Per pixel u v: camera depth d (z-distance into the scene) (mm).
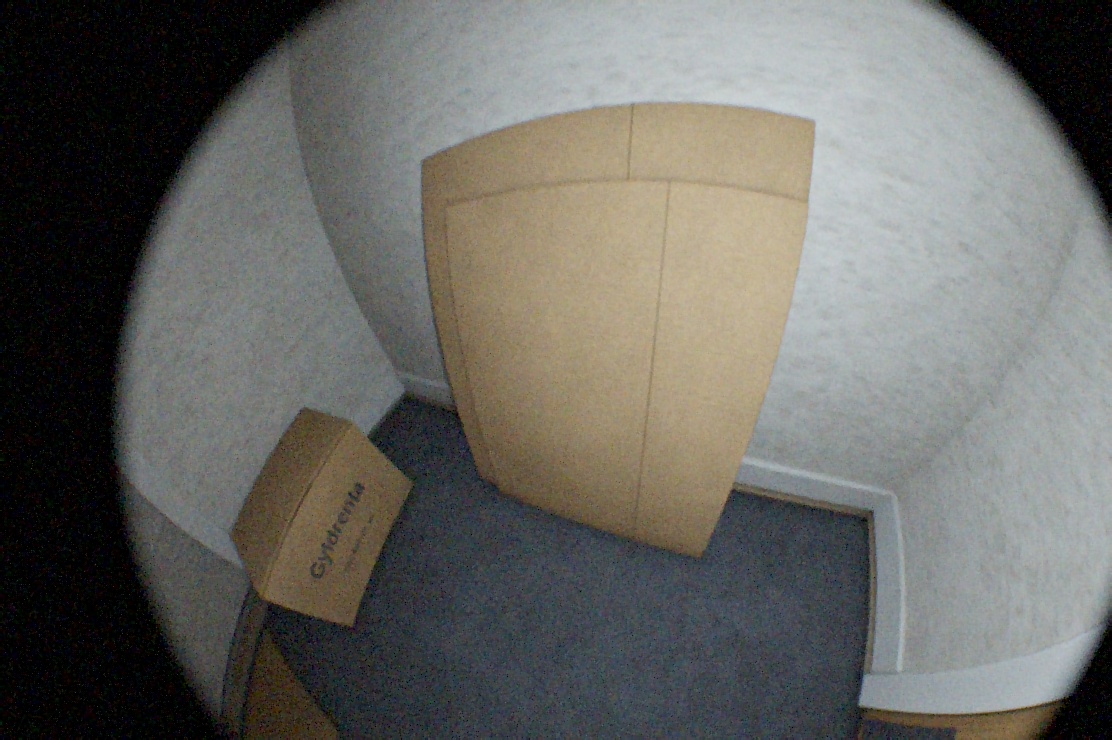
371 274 433
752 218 197
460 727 252
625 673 338
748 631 368
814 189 184
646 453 365
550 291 289
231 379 233
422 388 693
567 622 391
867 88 88
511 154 218
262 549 200
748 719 273
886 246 189
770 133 154
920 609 251
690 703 302
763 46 97
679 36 108
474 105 182
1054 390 98
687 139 178
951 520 257
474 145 216
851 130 127
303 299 374
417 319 500
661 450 355
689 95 155
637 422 344
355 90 125
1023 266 98
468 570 439
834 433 386
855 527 459
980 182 83
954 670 124
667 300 259
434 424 667
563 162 215
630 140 190
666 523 428
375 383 648
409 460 594
